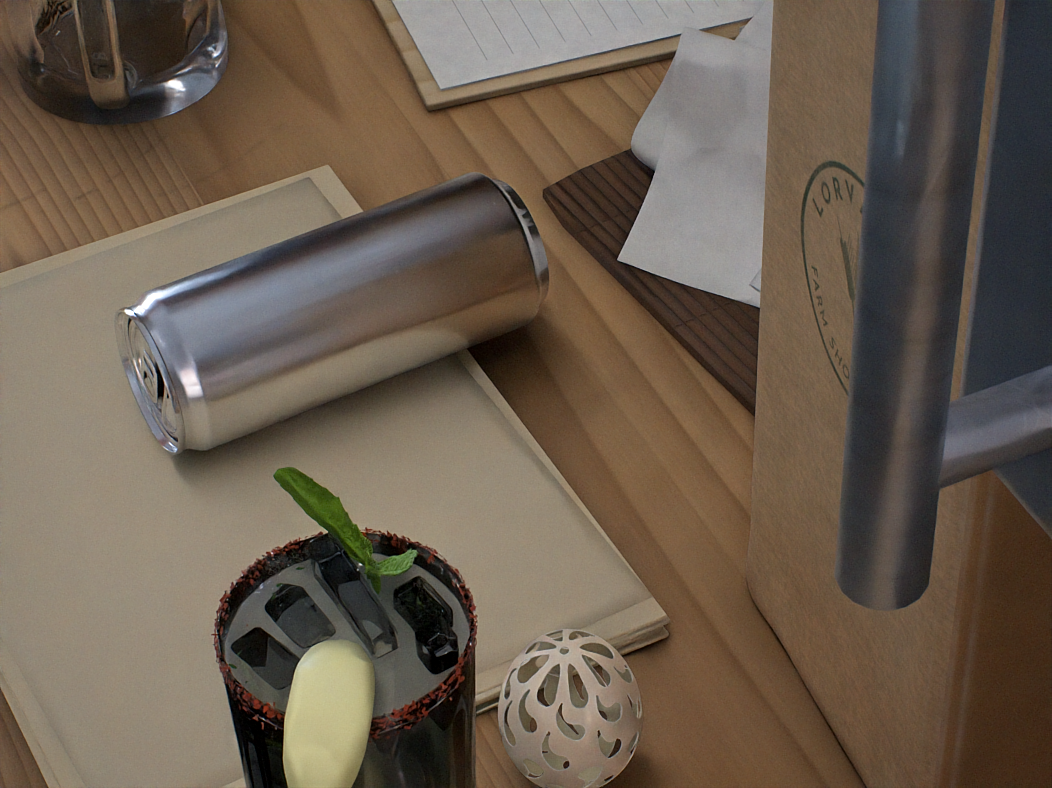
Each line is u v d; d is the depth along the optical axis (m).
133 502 0.914
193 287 0.906
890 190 0.290
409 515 0.906
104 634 0.870
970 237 0.645
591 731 0.790
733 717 0.852
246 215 1.025
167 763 0.831
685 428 0.949
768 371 0.811
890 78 0.281
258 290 0.904
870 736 0.813
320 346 0.907
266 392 0.904
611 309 0.996
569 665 0.830
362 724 0.656
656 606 0.874
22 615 0.877
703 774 0.836
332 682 0.660
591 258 1.017
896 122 0.283
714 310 0.988
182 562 0.892
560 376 0.970
